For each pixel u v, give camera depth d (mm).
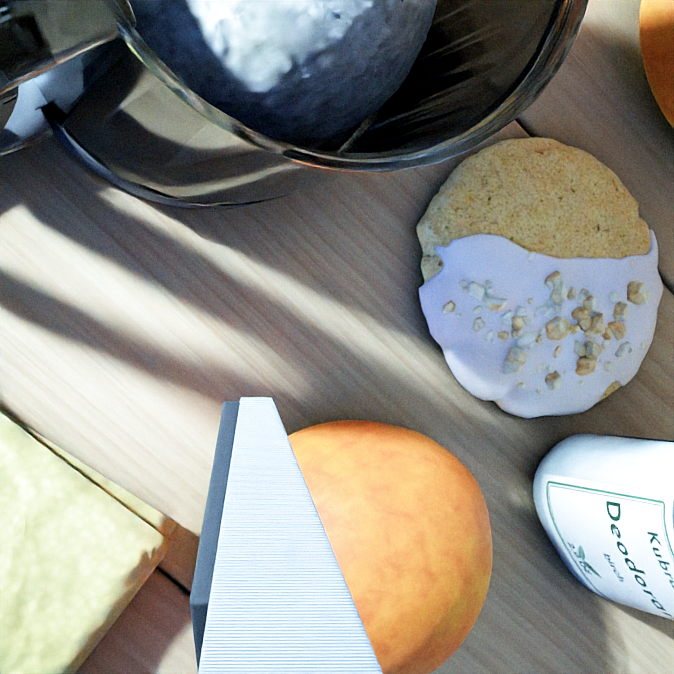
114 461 295
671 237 364
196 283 304
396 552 275
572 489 320
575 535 324
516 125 343
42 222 289
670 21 336
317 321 317
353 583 272
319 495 278
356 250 322
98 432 293
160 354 300
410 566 276
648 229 351
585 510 314
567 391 335
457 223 323
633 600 321
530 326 328
